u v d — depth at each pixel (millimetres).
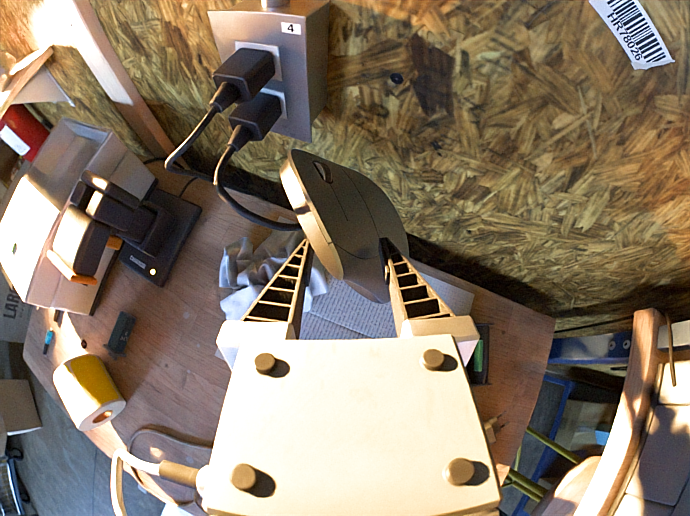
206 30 168
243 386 60
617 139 123
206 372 310
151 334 315
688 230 125
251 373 63
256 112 164
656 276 203
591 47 84
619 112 106
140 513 651
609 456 161
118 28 162
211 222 369
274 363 64
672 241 150
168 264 328
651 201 140
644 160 118
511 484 685
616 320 293
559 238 256
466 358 92
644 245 183
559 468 696
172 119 329
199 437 281
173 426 281
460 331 88
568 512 298
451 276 375
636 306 281
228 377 312
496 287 458
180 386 300
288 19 110
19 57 175
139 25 161
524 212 249
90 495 602
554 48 100
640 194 143
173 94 270
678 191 110
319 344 72
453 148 218
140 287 332
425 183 281
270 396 58
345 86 199
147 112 316
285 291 113
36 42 150
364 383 62
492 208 269
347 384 61
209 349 320
